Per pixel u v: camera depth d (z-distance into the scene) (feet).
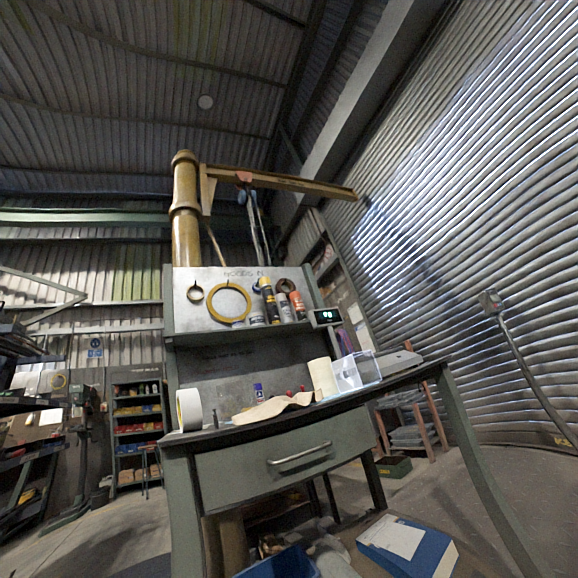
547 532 2.600
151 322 14.773
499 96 4.664
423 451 6.468
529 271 4.475
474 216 5.635
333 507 4.008
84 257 14.996
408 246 7.771
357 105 8.006
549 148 4.016
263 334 3.986
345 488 5.746
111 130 14.844
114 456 8.992
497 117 4.737
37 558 5.589
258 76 15.023
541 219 4.206
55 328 11.953
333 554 2.080
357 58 9.976
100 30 10.978
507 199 4.796
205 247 19.328
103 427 10.174
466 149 5.568
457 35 5.330
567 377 3.892
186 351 3.640
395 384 2.171
